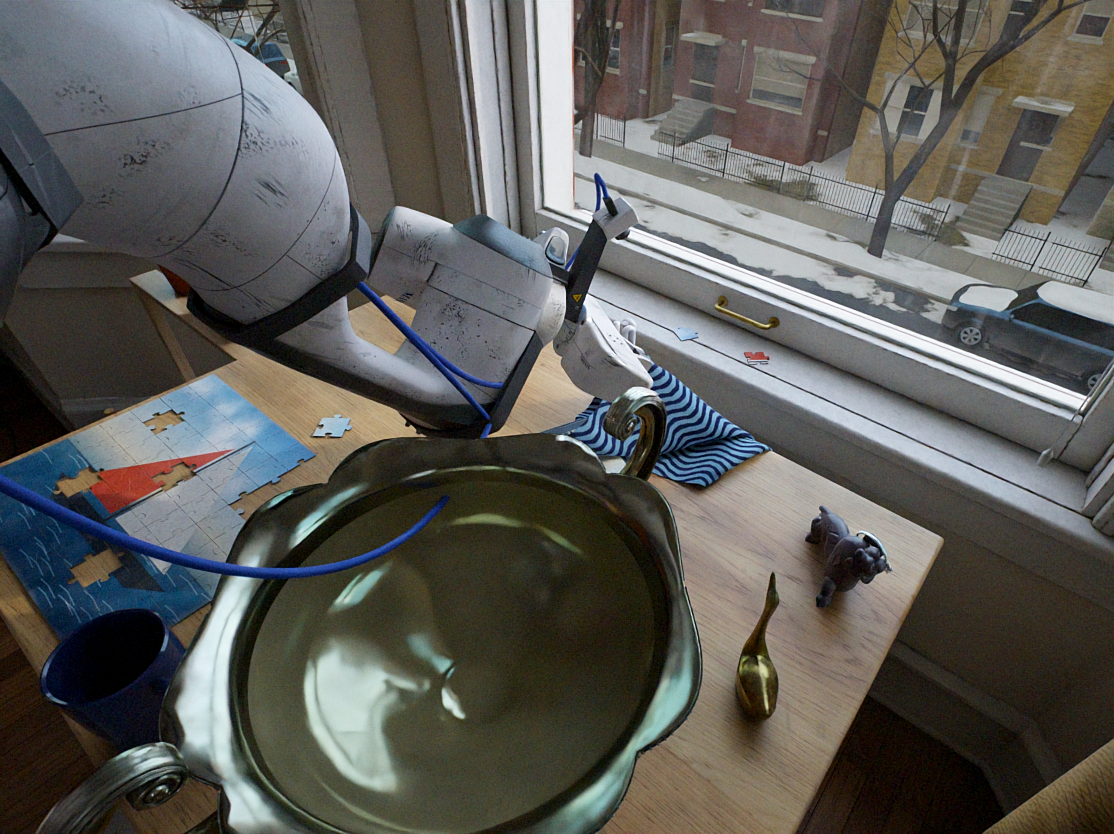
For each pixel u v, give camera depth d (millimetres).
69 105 218
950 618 1120
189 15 263
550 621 406
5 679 1288
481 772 336
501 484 418
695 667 296
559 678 381
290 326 342
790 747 535
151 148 241
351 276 341
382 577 405
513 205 1384
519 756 342
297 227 306
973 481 913
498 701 390
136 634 515
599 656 378
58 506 217
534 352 539
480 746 357
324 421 812
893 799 1194
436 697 386
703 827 487
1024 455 961
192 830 254
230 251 292
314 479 739
